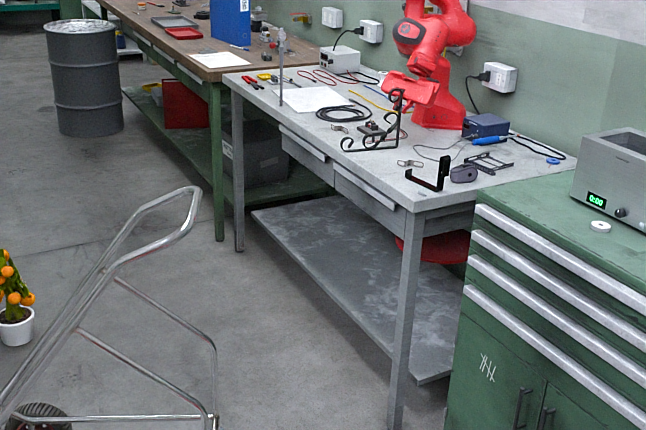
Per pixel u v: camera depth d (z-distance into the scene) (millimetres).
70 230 3620
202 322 2914
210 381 2576
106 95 4841
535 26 2349
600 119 2180
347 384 2588
